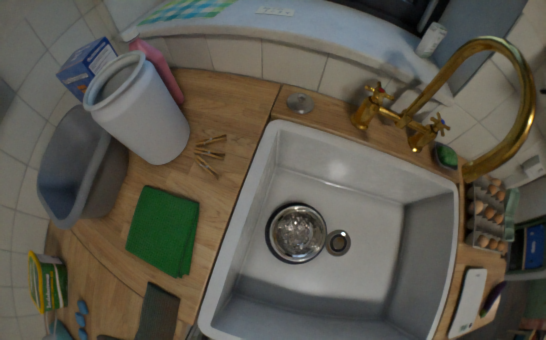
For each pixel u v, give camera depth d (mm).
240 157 374
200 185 350
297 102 413
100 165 256
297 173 609
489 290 204
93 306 214
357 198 579
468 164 133
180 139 347
